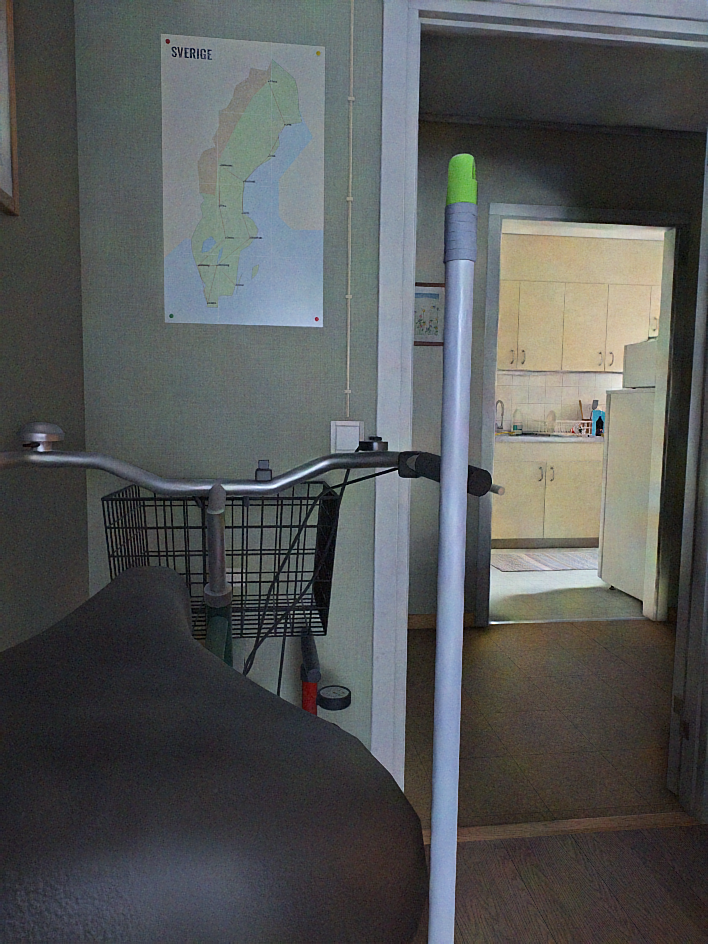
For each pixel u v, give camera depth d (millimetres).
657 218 3329
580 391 5778
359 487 1609
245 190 1508
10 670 226
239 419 1557
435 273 3230
